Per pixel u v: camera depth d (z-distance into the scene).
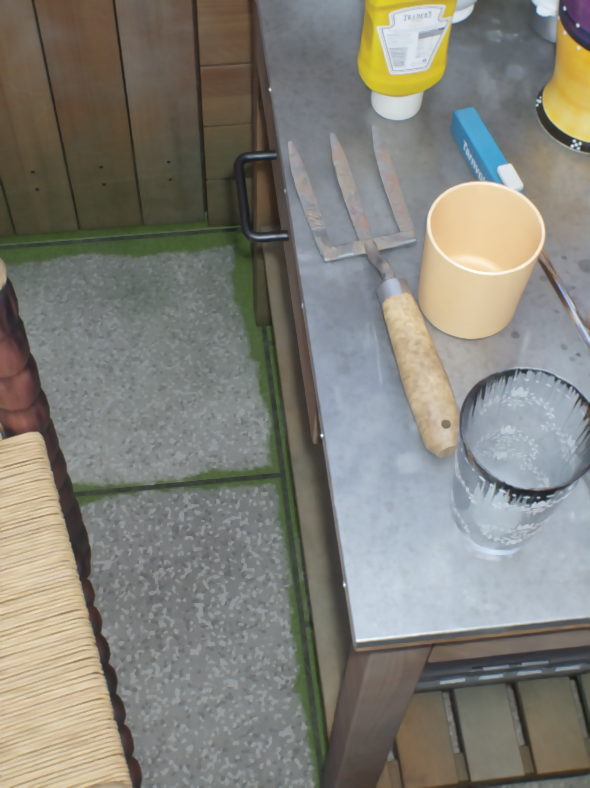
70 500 1.406
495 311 0.820
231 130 1.737
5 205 1.822
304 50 0.997
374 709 0.952
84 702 1.084
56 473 1.332
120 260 1.896
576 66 0.883
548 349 0.848
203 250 1.911
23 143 1.711
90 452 1.717
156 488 1.691
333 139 0.925
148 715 1.523
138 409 1.756
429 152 0.942
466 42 1.007
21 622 1.118
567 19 0.860
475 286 0.791
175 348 1.813
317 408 0.840
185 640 1.575
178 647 1.570
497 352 0.846
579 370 0.840
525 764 1.272
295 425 1.462
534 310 0.866
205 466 1.710
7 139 1.700
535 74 0.990
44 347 1.807
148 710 1.526
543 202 0.919
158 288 1.870
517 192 0.813
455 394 0.827
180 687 1.542
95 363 1.795
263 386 1.782
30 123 1.678
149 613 1.593
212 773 1.487
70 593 1.136
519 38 1.011
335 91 0.974
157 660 1.560
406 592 0.750
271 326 1.838
